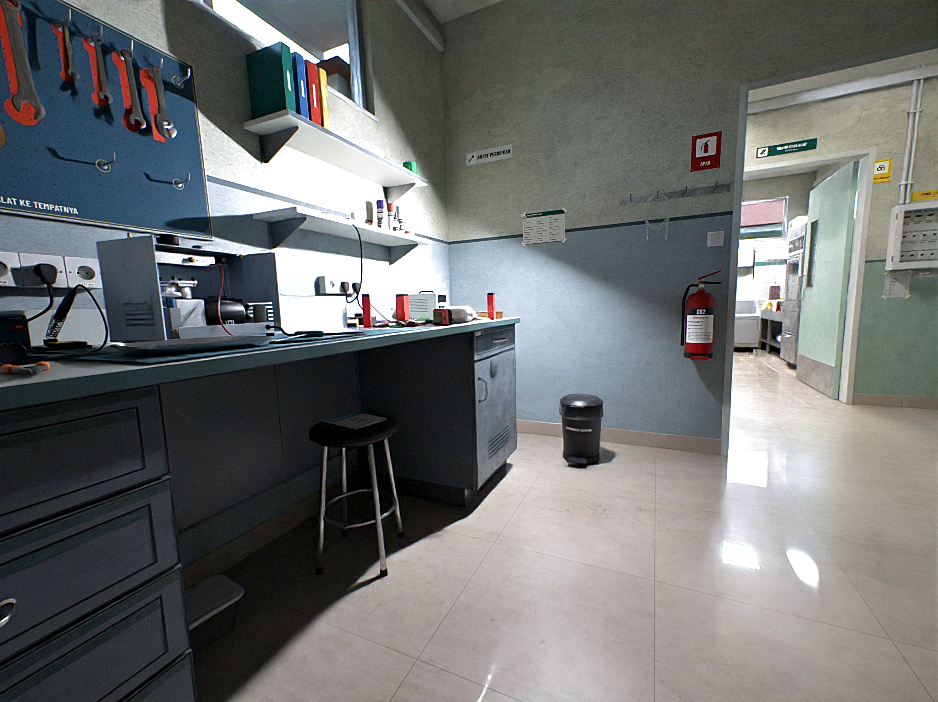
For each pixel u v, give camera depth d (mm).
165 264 1071
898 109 3270
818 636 1185
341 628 1258
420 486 2066
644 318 2623
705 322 2339
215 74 1486
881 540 1632
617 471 2335
